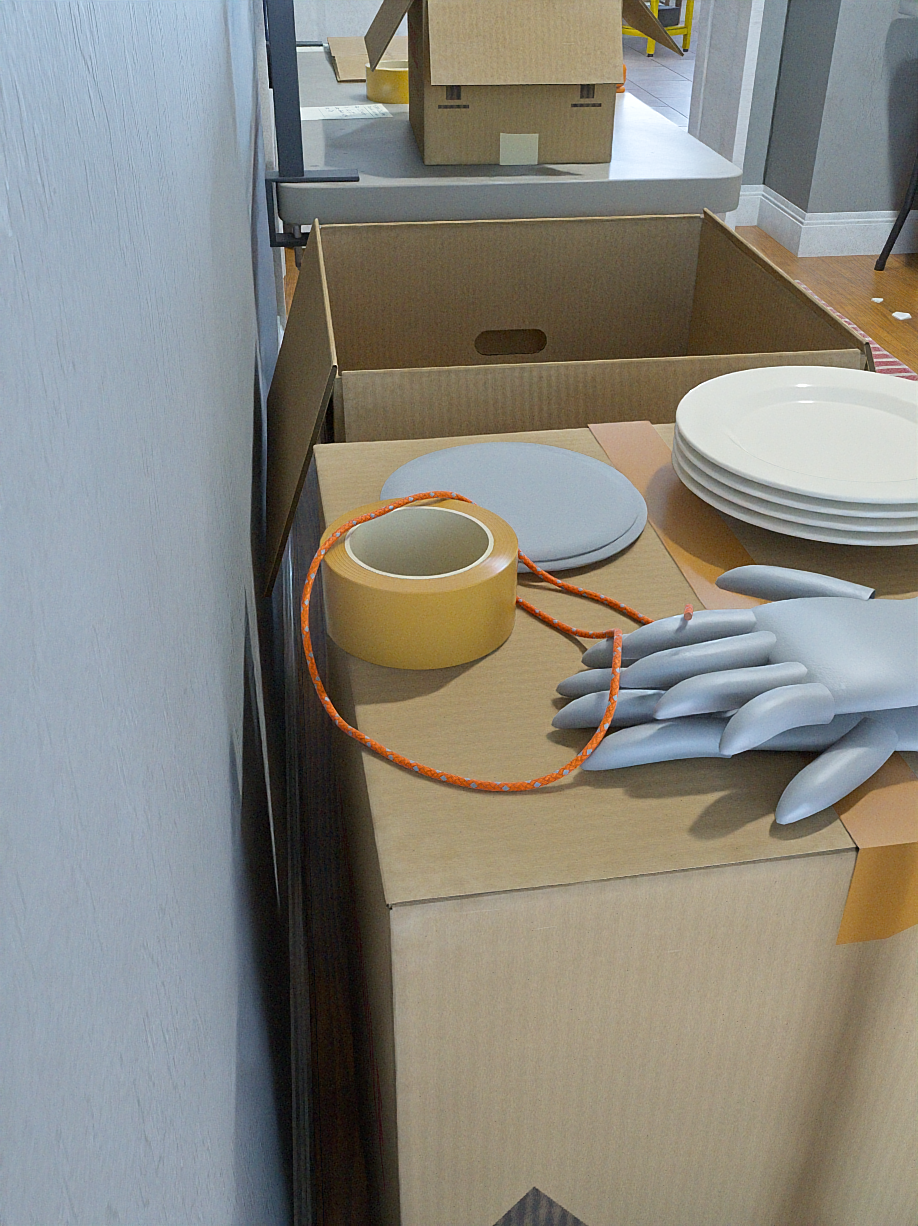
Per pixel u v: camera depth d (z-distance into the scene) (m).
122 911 0.298
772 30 3.776
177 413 0.501
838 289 3.497
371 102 1.875
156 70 0.513
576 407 1.003
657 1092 0.593
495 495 0.786
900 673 0.561
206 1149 0.435
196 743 0.489
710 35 3.635
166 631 0.418
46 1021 0.216
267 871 0.926
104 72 0.363
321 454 0.857
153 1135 0.323
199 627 0.532
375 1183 0.902
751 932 0.540
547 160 1.516
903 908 0.548
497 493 0.789
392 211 1.437
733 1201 0.657
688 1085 0.594
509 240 1.387
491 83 1.407
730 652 0.572
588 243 1.402
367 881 0.656
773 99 3.888
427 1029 0.537
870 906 0.543
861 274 3.622
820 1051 0.596
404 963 0.512
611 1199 0.636
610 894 0.511
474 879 0.505
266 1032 0.795
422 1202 0.608
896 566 0.730
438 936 0.506
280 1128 0.879
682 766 0.568
